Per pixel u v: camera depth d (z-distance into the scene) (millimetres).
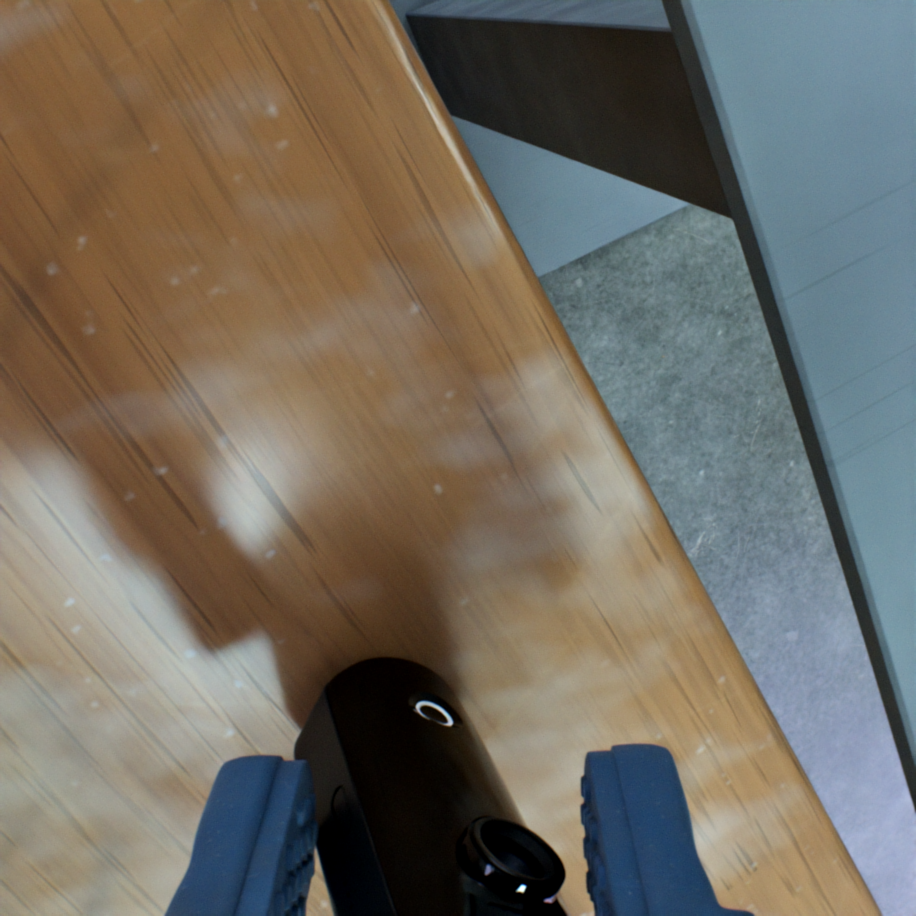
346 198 154
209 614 159
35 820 156
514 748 184
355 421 161
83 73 138
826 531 1359
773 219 245
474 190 161
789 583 1356
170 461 153
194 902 109
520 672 181
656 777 135
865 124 248
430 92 156
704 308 1226
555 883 126
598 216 1142
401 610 171
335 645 168
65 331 144
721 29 230
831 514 278
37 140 138
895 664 288
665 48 535
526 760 185
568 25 643
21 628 150
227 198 148
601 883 120
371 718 153
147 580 155
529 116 801
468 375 166
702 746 199
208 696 162
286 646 165
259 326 153
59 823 158
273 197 150
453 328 164
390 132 154
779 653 1376
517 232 1113
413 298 161
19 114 136
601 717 189
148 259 146
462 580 173
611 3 653
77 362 145
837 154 247
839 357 259
